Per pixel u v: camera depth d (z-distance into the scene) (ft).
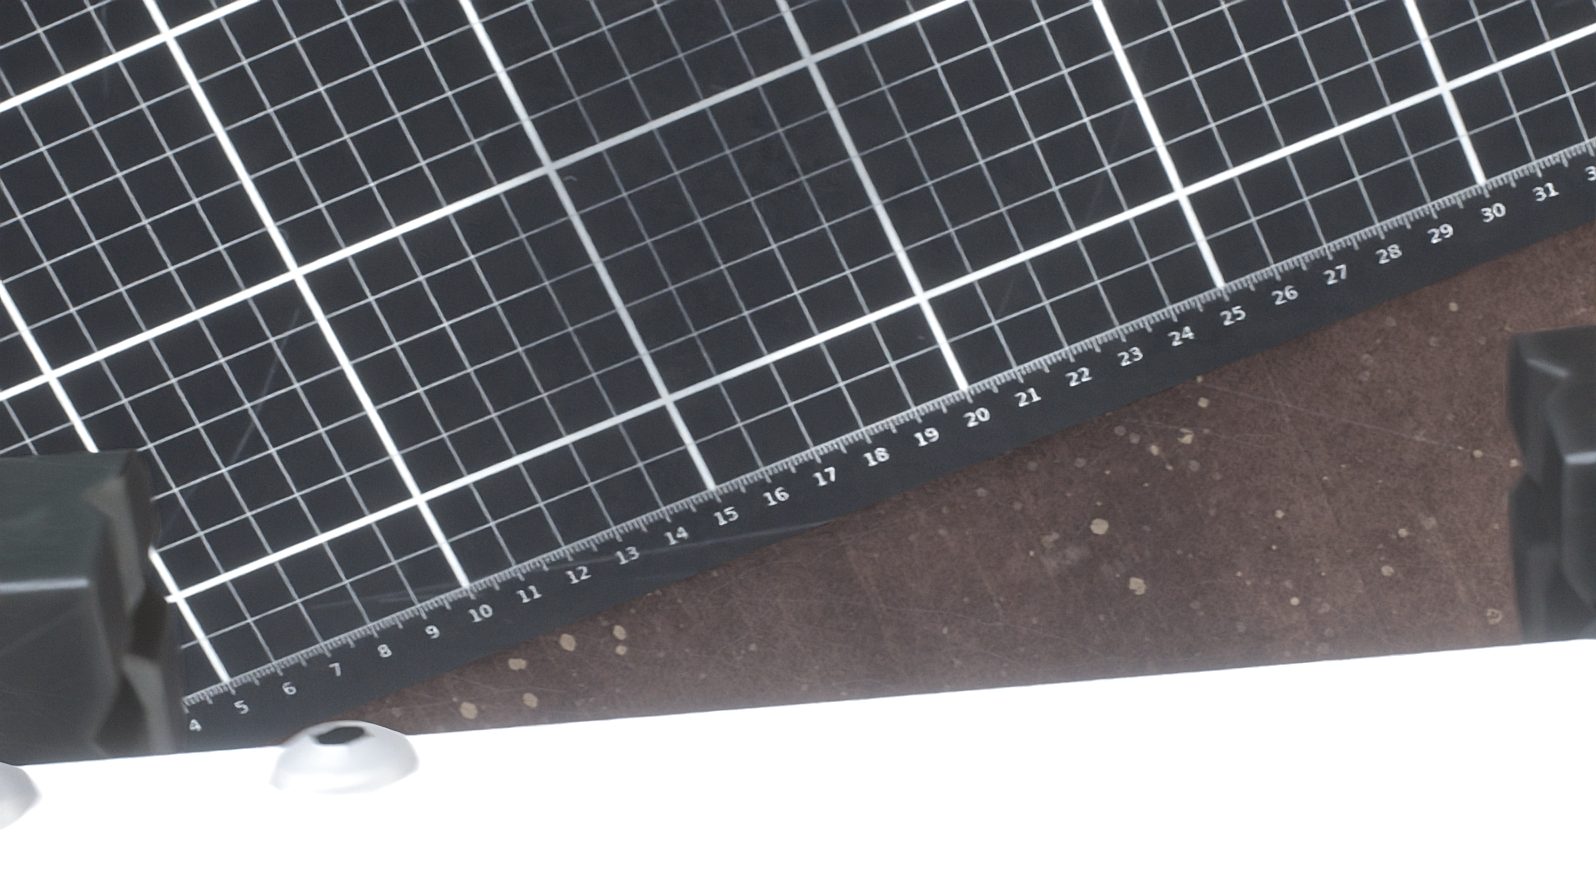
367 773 0.539
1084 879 0.510
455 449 2.553
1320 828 0.515
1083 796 0.526
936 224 2.492
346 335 2.518
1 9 2.421
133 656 0.708
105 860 0.532
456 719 2.649
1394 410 2.563
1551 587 0.693
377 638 2.611
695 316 2.516
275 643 2.611
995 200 2.485
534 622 2.607
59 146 2.460
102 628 0.670
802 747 0.542
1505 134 2.472
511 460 2.557
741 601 2.614
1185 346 2.530
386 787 0.541
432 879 0.522
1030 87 2.454
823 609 2.618
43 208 2.477
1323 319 2.524
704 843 0.524
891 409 2.546
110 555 0.681
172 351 2.520
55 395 2.532
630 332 2.520
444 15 2.428
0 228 2.483
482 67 2.442
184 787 0.547
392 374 2.530
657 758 0.543
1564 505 0.664
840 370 2.534
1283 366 2.548
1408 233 2.499
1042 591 2.615
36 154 2.462
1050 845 0.517
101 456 0.703
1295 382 2.553
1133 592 2.616
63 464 0.702
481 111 2.455
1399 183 2.485
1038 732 0.540
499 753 0.550
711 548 2.586
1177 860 0.512
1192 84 2.454
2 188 2.471
